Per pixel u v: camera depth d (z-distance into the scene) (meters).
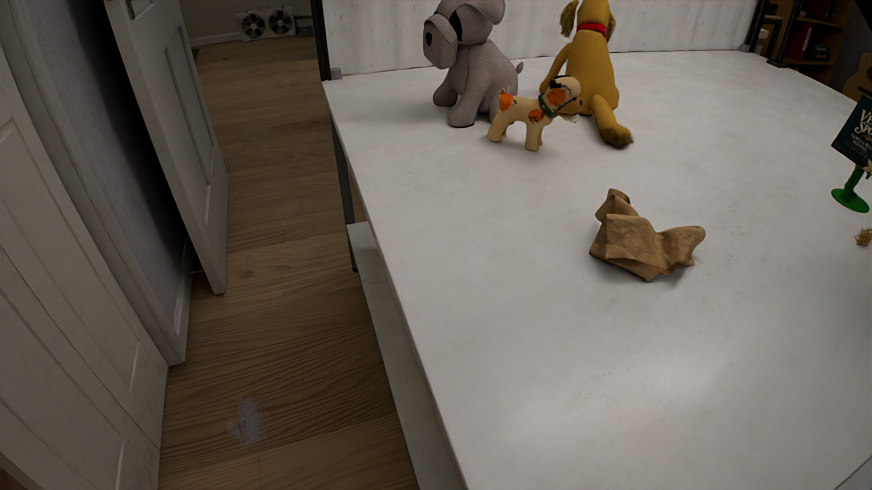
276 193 2.113
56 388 0.726
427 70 1.267
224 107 3.025
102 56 1.143
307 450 1.131
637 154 0.851
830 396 0.423
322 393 1.264
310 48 4.181
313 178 2.218
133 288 1.126
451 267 0.599
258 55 4.062
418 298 0.555
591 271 0.589
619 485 0.372
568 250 0.624
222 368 1.332
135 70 1.050
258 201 2.061
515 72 0.952
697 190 0.748
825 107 1.119
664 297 0.548
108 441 0.861
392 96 1.105
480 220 0.683
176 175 1.257
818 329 0.497
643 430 0.411
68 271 0.859
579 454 0.396
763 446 0.388
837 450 0.374
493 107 0.945
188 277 1.601
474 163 0.826
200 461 1.102
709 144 0.892
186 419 1.196
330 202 2.044
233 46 4.396
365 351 1.378
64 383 0.755
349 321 1.475
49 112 0.809
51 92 0.807
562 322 0.520
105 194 1.039
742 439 0.396
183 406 1.228
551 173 0.793
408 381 1.025
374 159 0.844
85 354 0.855
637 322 0.518
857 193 0.751
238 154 2.446
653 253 0.568
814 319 0.510
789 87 1.234
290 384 1.288
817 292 0.547
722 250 0.619
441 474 0.857
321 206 2.019
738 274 0.579
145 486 0.967
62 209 0.876
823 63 2.663
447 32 0.841
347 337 1.422
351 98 1.100
